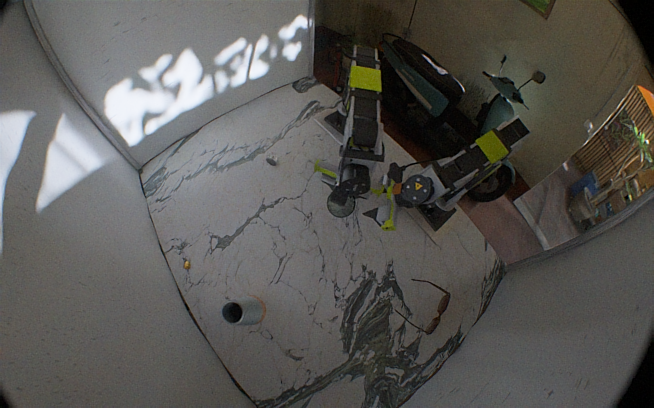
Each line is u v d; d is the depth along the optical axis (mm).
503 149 369
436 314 585
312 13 729
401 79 1685
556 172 1998
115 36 347
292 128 899
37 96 165
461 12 1100
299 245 685
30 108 146
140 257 485
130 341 258
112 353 193
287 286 629
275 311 594
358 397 474
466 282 627
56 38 167
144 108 637
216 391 379
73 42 234
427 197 407
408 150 1917
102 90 446
